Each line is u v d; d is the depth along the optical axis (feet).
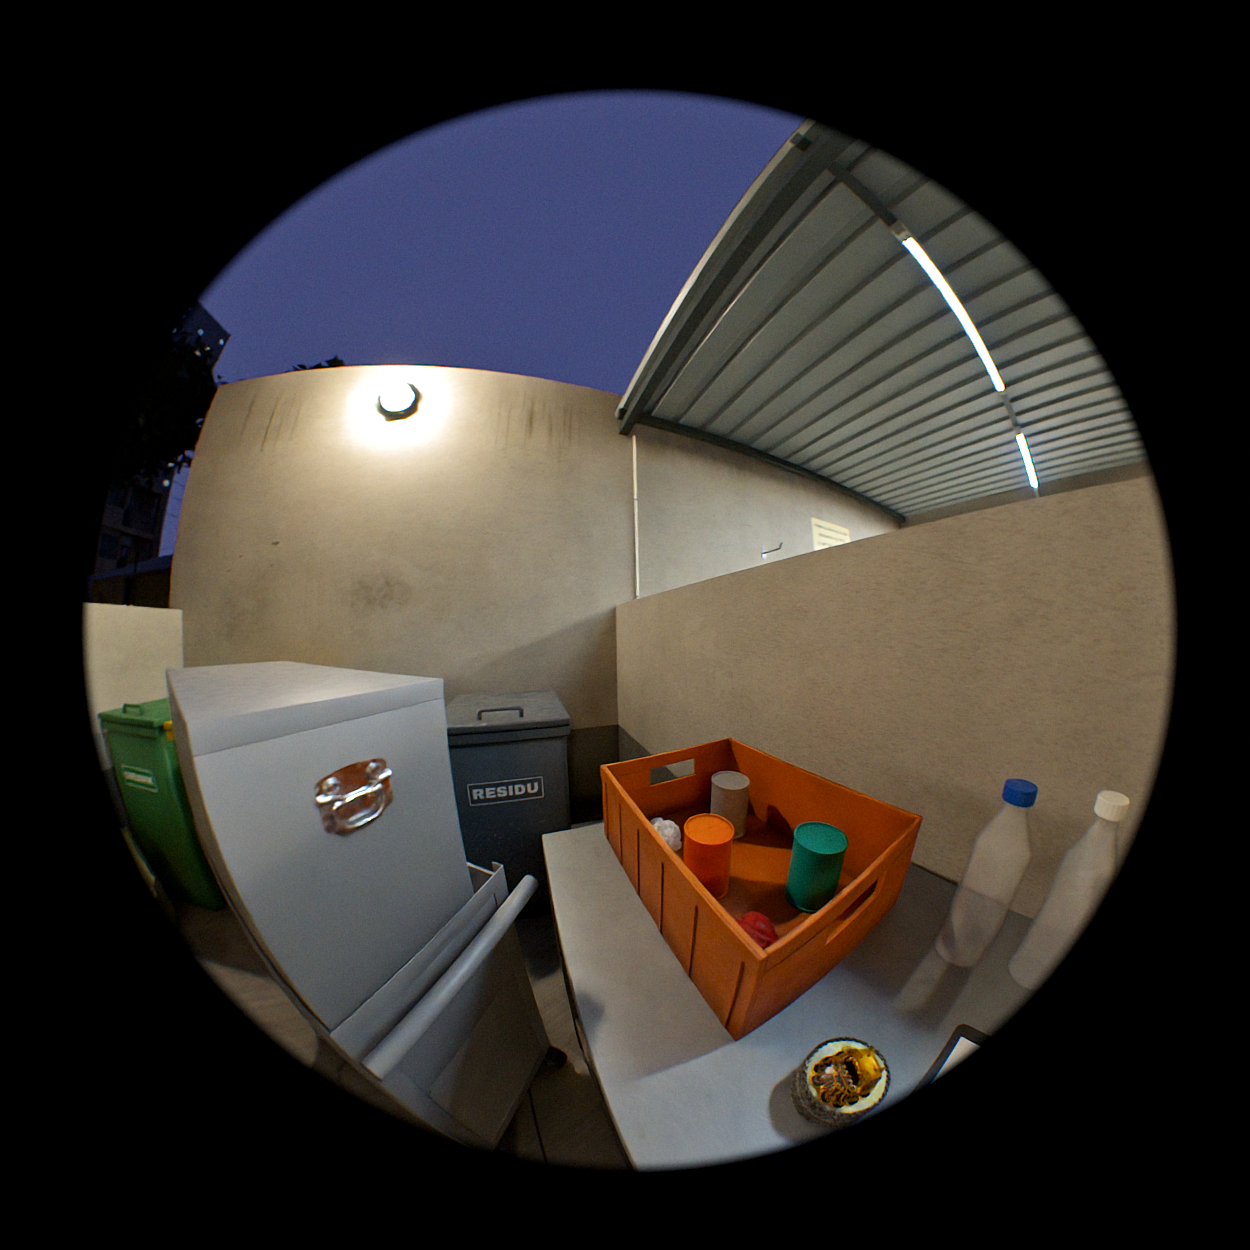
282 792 0.518
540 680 4.901
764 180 1.217
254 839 0.411
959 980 0.385
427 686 1.065
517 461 4.752
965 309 1.812
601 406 5.309
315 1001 0.344
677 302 2.929
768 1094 0.281
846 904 0.591
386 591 4.025
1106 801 0.255
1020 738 0.686
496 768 2.900
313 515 3.535
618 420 5.439
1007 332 1.749
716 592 2.615
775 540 6.918
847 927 0.618
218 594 2.871
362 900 0.647
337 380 3.476
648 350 3.808
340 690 0.816
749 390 4.504
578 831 1.565
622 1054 0.446
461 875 1.095
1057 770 0.531
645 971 0.734
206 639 2.768
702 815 1.219
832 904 0.565
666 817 1.670
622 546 5.453
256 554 3.158
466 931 1.010
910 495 7.646
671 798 1.698
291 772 0.554
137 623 1.629
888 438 5.185
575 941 0.857
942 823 0.918
